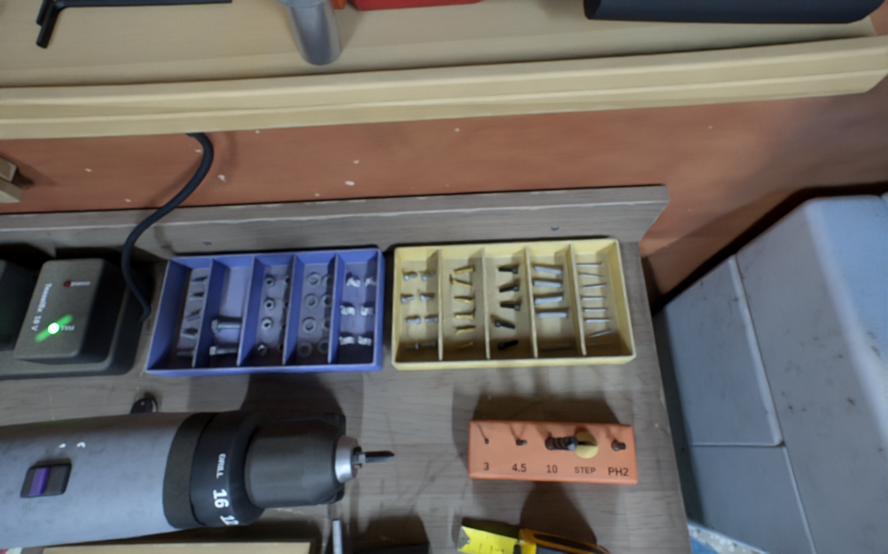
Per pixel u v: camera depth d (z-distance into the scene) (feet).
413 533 1.361
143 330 1.630
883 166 1.341
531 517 1.358
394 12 0.644
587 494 1.370
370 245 1.616
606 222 1.481
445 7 0.641
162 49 0.644
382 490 1.406
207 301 1.561
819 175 1.375
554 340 1.524
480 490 1.391
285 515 1.398
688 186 1.416
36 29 0.667
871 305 1.222
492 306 1.576
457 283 1.593
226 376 1.556
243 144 1.178
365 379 1.525
